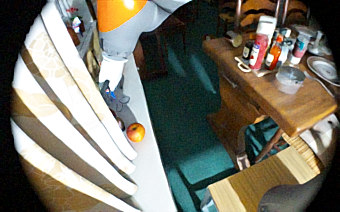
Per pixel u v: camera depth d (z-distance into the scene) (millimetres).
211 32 2971
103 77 412
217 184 504
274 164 529
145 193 412
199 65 2126
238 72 698
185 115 1501
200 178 1072
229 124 1040
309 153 661
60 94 199
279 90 575
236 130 968
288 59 743
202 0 5127
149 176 445
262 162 540
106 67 394
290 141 730
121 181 341
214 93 1692
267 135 1263
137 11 306
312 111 492
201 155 1196
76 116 236
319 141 635
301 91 568
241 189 484
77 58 223
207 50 928
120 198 405
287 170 506
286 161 530
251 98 714
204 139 1295
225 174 1075
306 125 463
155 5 344
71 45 207
